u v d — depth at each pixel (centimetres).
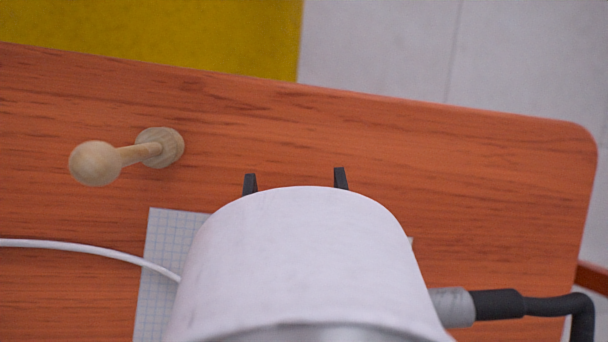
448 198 23.5
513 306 9.6
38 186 18.5
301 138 21.0
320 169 21.5
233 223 10.0
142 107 19.0
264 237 9.2
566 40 109.6
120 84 18.6
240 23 47.4
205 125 19.8
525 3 105.1
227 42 47.5
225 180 20.4
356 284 8.0
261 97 20.2
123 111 18.8
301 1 48.7
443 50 101.9
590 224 121.3
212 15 46.7
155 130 16.9
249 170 20.6
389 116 21.9
